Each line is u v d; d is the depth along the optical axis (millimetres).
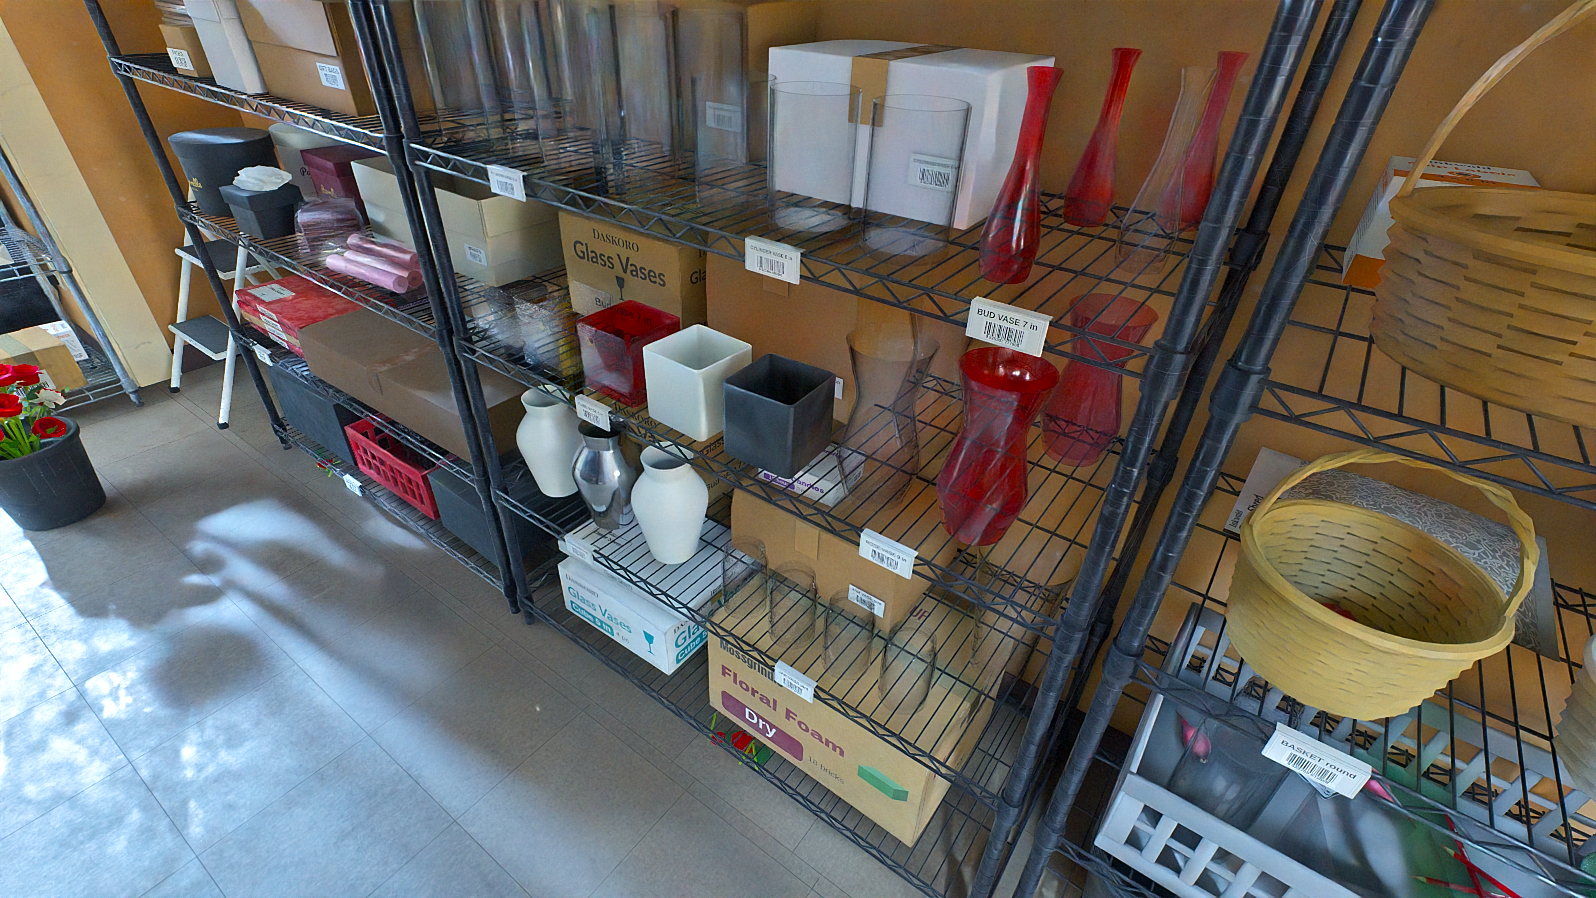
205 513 2102
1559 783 682
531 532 1841
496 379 1693
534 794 1440
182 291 2552
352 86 1279
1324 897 795
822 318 1092
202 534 2029
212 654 1696
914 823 1237
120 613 1789
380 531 2062
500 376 1706
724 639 1273
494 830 1380
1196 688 758
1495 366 546
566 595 1676
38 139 2249
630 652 1736
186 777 1451
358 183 1694
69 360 2408
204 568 1922
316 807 1408
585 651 1734
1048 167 1097
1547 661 1004
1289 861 803
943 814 1434
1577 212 614
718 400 1087
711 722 1586
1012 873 1347
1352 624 657
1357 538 811
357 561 1960
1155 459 1114
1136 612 762
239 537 2023
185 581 1882
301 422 2232
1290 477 729
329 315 1976
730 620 1370
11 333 2418
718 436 1478
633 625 1550
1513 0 767
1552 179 805
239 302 2094
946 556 1374
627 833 1383
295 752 1500
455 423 1580
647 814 1414
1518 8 767
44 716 1555
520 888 1298
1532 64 778
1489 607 697
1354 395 996
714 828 1396
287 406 2240
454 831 1377
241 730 1538
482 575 1826
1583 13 503
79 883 1290
